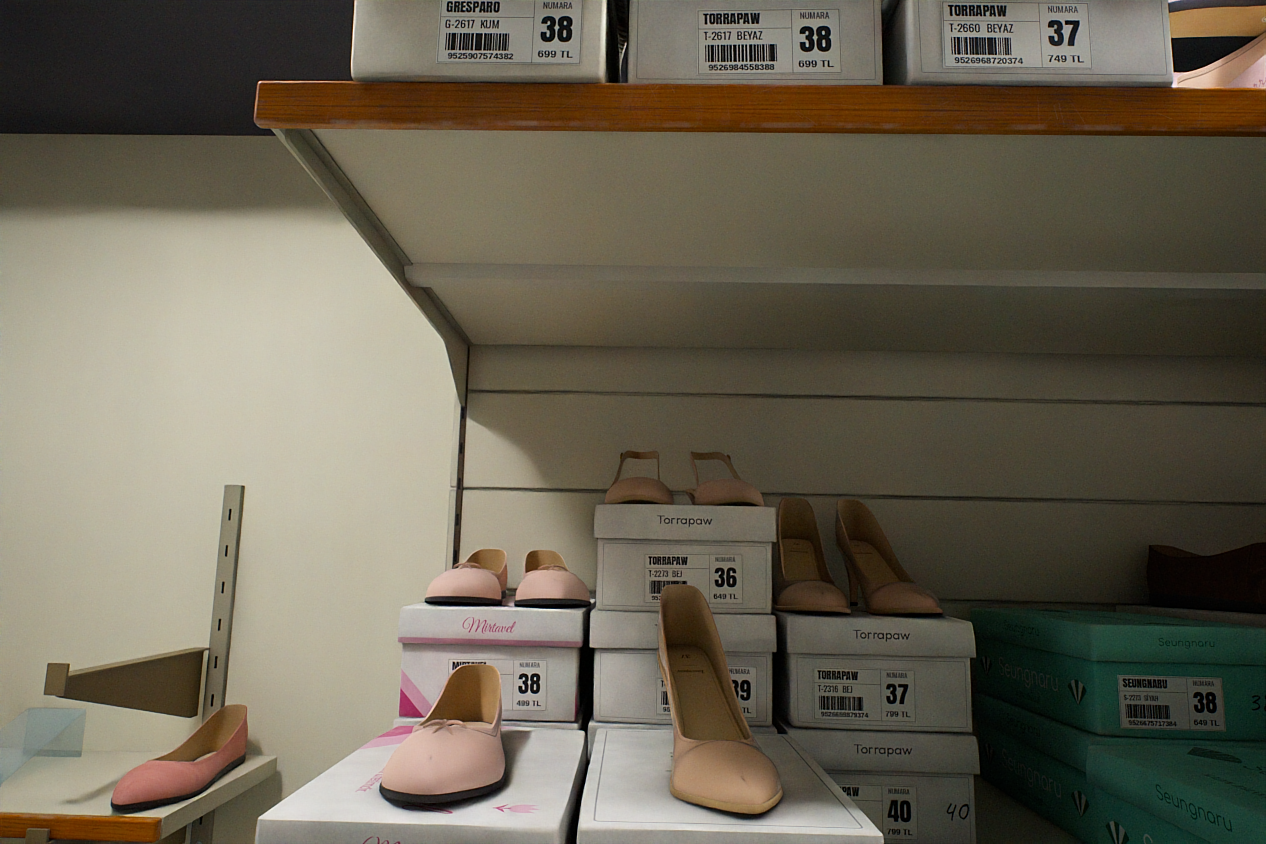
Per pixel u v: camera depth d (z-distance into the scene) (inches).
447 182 27.30
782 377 47.17
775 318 41.45
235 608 46.27
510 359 47.73
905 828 31.84
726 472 46.41
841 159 25.16
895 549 45.52
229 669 45.76
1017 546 45.38
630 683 32.94
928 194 27.37
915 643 32.80
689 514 33.84
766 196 27.80
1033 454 46.14
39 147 50.91
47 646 46.20
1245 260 32.45
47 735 45.45
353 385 48.09
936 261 33.30
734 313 40.79
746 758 22.48
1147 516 45.46
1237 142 23.65
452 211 29.57
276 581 46.45
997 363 46.99
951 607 44.97
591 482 46.51
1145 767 27.45
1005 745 40.16
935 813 31.90
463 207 29.21
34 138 51.02
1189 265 33.11
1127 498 45.64
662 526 33.81
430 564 46.38
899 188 26.99
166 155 50.62
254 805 44.62
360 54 23.04
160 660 41.35
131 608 46.41
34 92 46.30
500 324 43.62
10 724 45.60
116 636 46.19
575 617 33.24
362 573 46.40
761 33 23.22
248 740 45.15
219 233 49.75
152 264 49.55
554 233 31.35
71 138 50.95
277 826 20.08
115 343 48.84
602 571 33.74
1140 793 27.66
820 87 22.72
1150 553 43.45
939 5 22.85
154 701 40.90
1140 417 46.31
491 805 21.52
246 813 44.56
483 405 47.35
